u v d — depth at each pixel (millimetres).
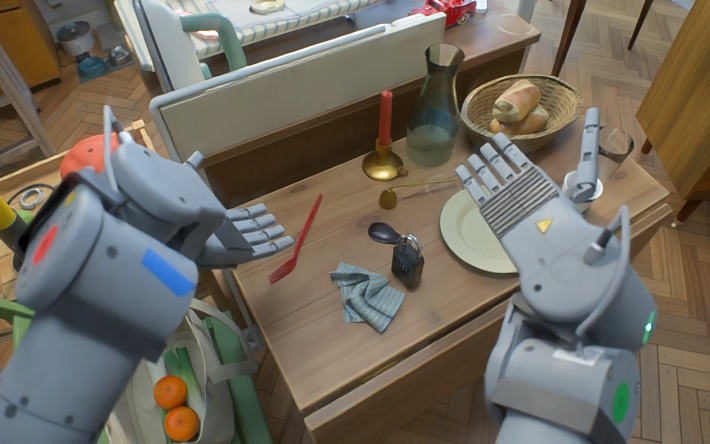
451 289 771
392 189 898
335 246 819
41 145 1863
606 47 2476
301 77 779
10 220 881
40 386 271
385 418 871
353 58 807
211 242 475
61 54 2410
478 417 1359
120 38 2441
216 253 476
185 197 388
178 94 688
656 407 1368
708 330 1515
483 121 1004
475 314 818
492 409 371
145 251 316
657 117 1706
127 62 2333
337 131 925
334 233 835
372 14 1056
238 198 917
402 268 746
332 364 695
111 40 2432
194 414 847
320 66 783
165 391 861
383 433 973
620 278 311
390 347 712
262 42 988
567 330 344
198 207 394
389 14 1057
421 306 752
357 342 716
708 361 1451
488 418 1358
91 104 2159
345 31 1015
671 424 1336
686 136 1550
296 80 778
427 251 815
